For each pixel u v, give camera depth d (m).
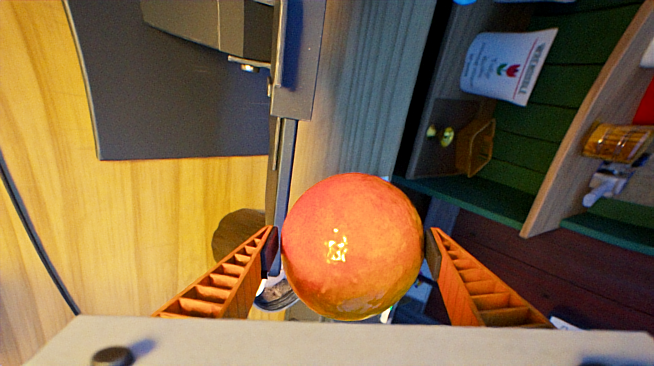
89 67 0.319
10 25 0.298
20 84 0.309
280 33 0.190
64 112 0.329
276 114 0.222
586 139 1.204
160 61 0.344
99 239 0.392
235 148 0.426
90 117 0.335
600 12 1.495
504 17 1.495
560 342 0.073
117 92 0.336
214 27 0.276
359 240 0.163
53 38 0.310
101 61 0.321
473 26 1.413
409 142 2.027
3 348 0.386
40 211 0.350
